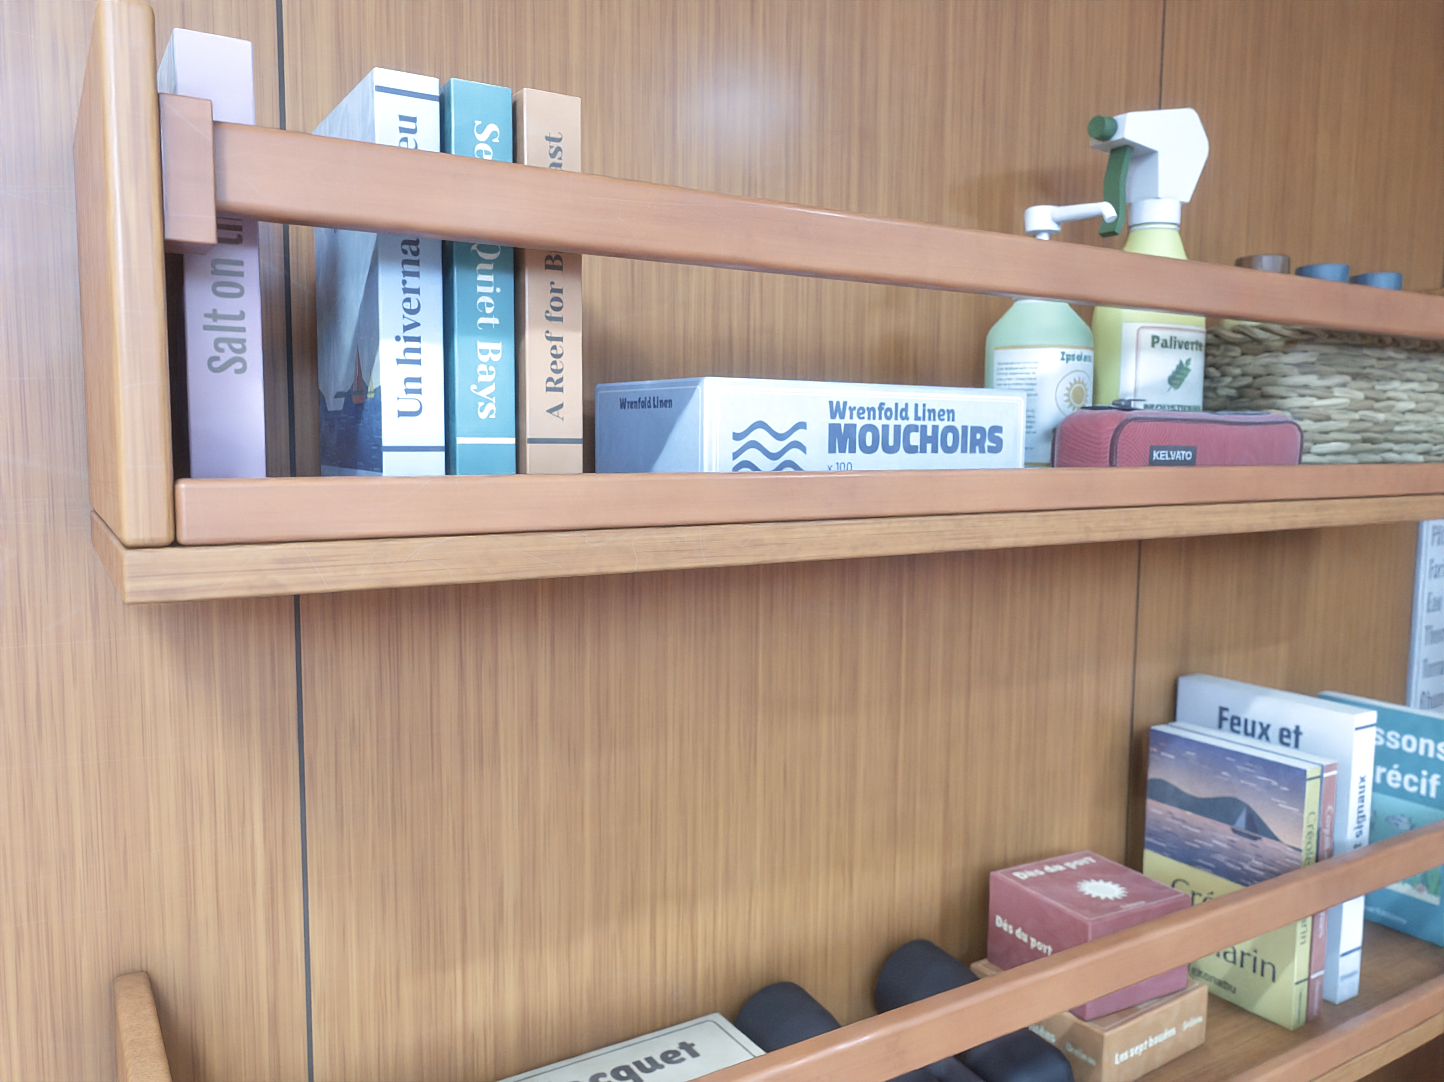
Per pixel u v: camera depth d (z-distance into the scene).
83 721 0.533
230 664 0.566
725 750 0.733
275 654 0.577
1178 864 0.902
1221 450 0.683
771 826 0.758
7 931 0.524
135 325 0.347
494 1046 0.663
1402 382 0.834
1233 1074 0.770
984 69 0.800
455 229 0.410
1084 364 0.703
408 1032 0.634
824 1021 0.717
